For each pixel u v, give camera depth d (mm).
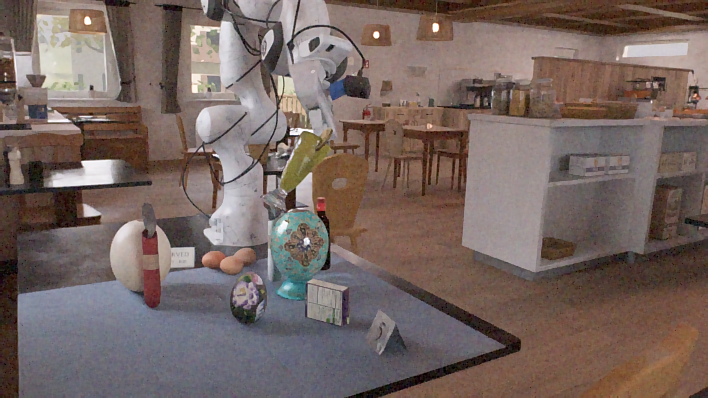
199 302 1113
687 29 10773
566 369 2367
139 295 1140
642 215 3786
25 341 922
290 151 3510
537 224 3325
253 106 1478
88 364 854
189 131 8211
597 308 3054
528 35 11505
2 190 2194
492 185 3621
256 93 1467
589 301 3155
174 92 7874
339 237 4390
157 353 896
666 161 3832
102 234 1593
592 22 11253
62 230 1624
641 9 9329
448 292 3251
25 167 2791
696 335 733
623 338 2680
